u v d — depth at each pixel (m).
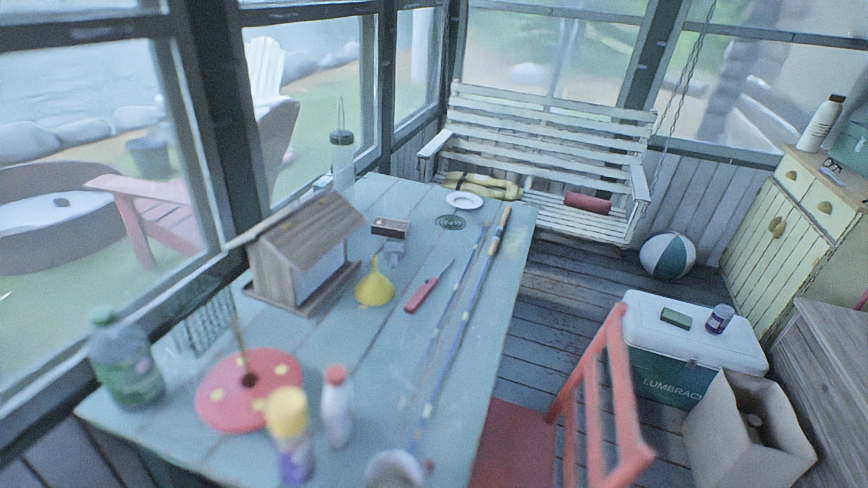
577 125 2.255
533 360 1.919
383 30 1.685
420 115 2.376
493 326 1.034
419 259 1.250
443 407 0.830
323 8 1.275
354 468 0.715
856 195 1.639
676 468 1.535
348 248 1.270
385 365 0.906
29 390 0.747
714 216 2.545
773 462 1.266
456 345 0.971
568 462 0.894
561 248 2.754
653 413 1.728
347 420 0.725
